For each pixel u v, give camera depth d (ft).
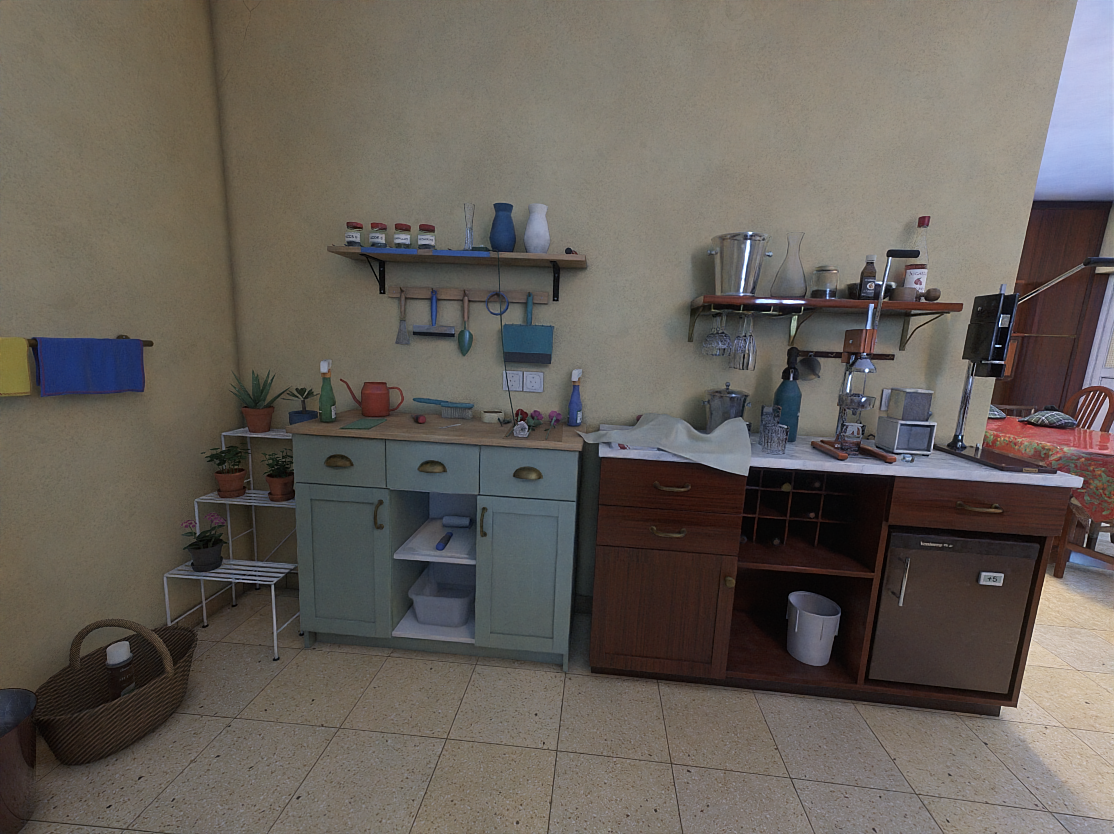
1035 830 4.149
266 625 6.400
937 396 6.123
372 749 4.577
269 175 6.360
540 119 5.974
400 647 6.016
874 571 5.123
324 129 6.208
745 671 5.460
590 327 6.336
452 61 5.952
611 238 6.132
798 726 5.096
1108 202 15.186
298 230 6.446
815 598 5.958
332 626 5.822
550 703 5.236
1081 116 10.084
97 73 4.838
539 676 5.643
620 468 5.091
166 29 5.532
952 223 5.791
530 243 5.772
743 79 5.722
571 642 6.301
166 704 4.766
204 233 6.143
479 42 5.892
